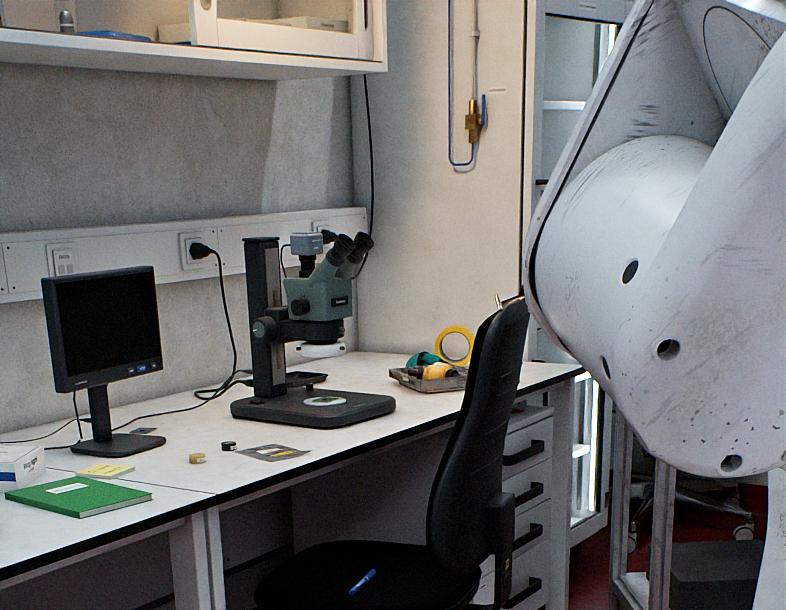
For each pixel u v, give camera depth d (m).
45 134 2.604
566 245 0.442
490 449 2.351
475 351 2.229
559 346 0.493
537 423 3.169
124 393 2.900
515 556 3.188
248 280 2.689
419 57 3.281
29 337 2.647
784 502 0.806
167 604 3.144
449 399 2.845
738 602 3.117
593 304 0.417
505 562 2.458
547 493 3.293
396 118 3.370
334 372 3.276
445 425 2.768
